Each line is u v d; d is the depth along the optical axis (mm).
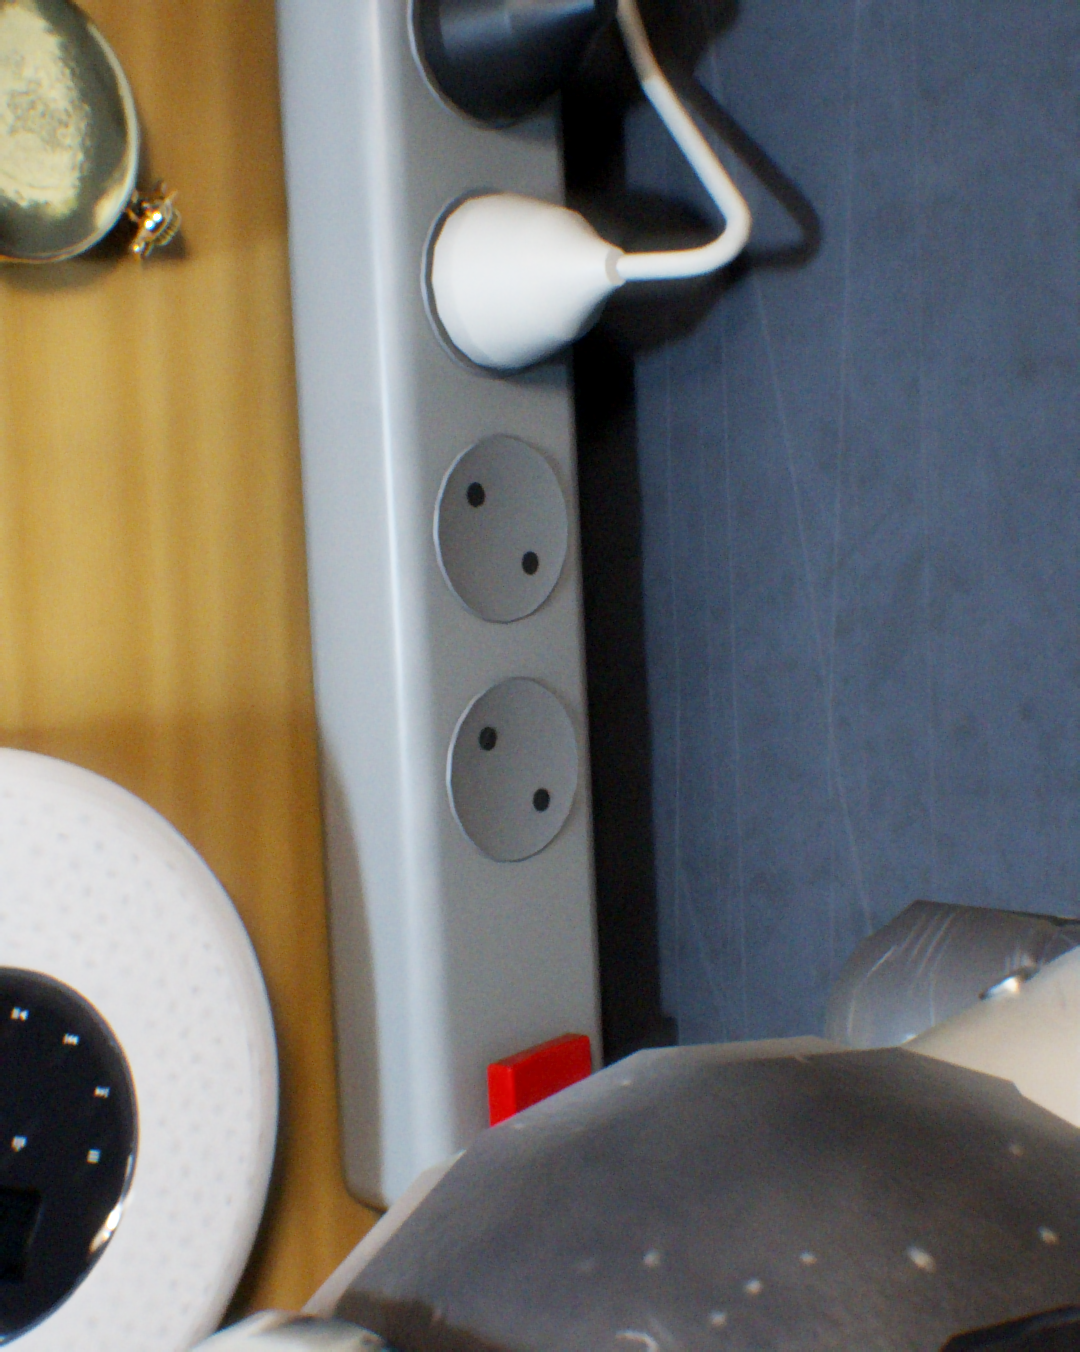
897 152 430
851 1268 50
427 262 430
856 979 151
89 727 419
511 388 449
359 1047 455
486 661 447
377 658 438
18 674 407
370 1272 57
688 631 481
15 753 380
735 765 476
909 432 435
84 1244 389
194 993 405
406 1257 56
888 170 432
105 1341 394
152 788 430
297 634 455
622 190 481
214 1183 410
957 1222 51
